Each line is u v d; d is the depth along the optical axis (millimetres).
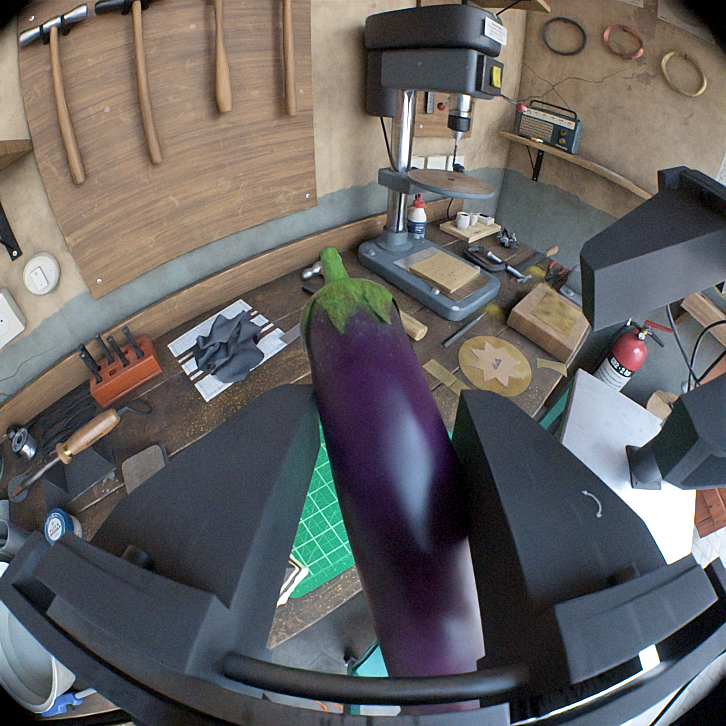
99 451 342
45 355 387
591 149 692
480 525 62
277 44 326
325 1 301
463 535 70
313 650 745
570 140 654
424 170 536
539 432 72
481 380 481
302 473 81
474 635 57
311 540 318
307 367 499
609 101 523
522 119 734
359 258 709
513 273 699
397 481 71
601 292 71
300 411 83
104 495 325
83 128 233
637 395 959
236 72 329
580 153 735
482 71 297
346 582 287
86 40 132
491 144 871
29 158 198
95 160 280
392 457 73
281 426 77
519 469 60
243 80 347
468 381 481
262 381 478
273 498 57
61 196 271
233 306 606
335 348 83
